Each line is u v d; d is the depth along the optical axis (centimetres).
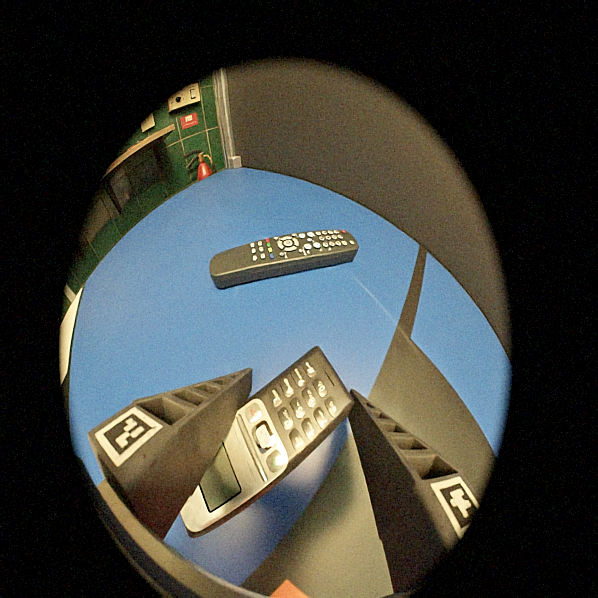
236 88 23.0
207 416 5.8
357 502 8.8
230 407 8.1
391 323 14.9
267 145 34.0
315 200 27.8
